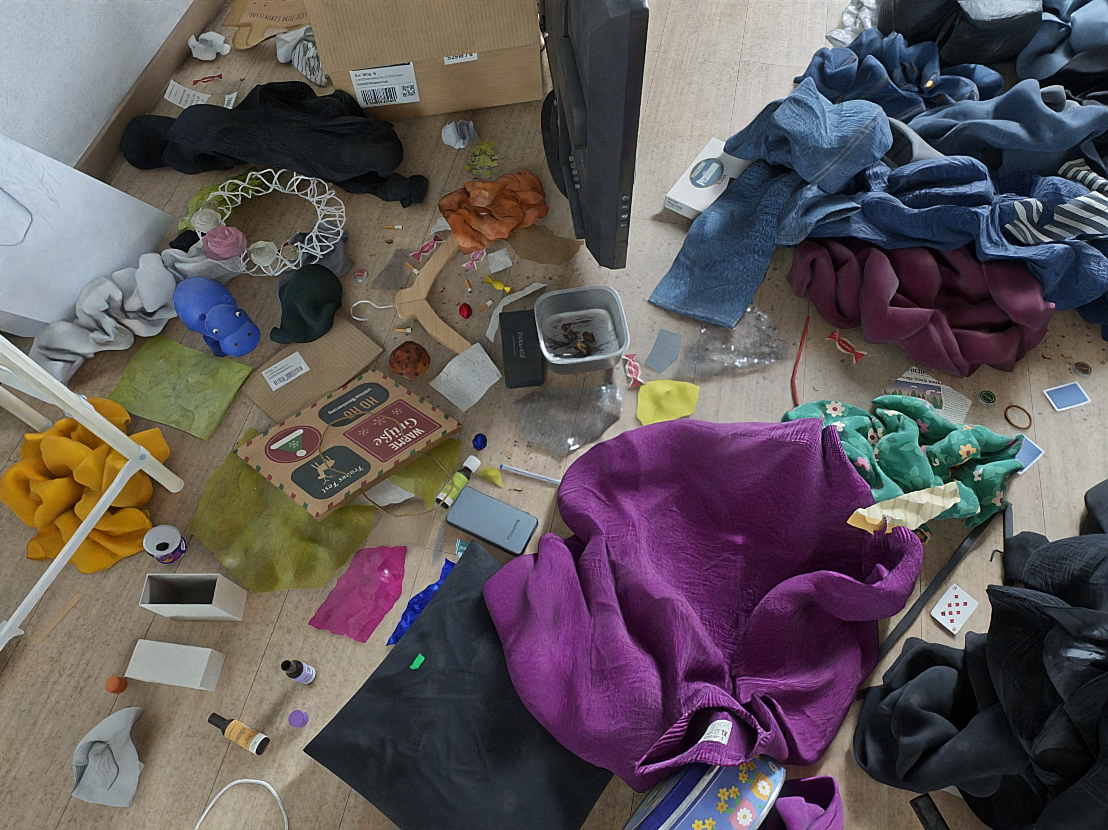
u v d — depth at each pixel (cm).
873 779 99.7
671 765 86.2
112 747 101.0
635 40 95.2
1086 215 130.4
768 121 132.5
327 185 156.7
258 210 154.0
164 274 135.1
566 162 142.3
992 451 119.0
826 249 134.0
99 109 157.9
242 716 106.4
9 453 128.4
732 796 84.7
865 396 127.8
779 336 134.4
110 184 159.2
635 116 106.1
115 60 159.8
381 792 95.9
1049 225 133.8
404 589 114.4
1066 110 144.6
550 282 142.2
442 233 149.1
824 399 127.8
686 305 137.2
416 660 101.3
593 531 112.2
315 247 142.1
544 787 94.4
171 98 167.7
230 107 168.6
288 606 113.8
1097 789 84.9
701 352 133.3
